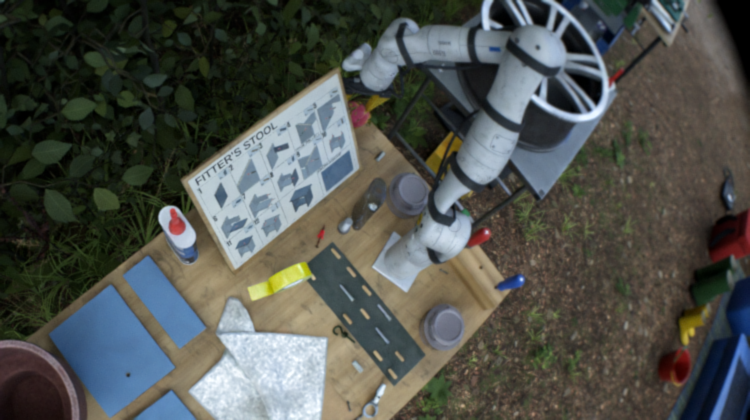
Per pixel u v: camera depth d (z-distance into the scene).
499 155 0.785
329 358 1.206
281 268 1.262
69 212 1.347
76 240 1.947
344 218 1.290
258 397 1.179
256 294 1.247
